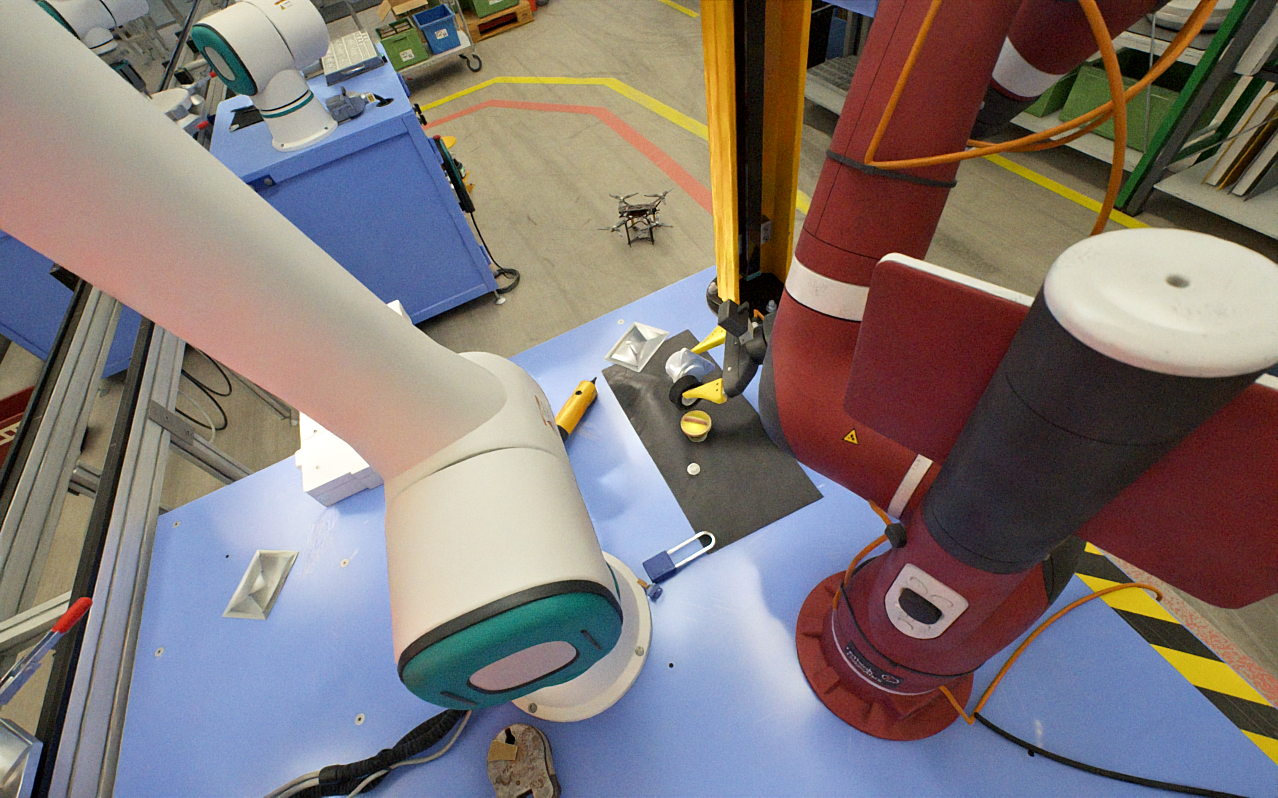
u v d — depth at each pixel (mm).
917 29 351
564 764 683
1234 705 595
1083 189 2297
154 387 1250
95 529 958
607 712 709
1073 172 2373
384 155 1954
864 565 607
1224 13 1759
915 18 351
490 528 473
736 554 802
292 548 961
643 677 726
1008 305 284
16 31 268
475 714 738
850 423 479
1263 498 255
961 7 333
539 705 711
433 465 534
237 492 1067
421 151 1981
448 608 435
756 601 757
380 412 485
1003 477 291
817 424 499
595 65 4103
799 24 738
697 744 668
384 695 777
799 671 695
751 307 1080
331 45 2408
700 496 868
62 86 282
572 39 4527
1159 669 626
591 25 4642
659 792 647
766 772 639
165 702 834
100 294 1568
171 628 910
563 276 2622
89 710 801
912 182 391
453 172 2195
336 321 421
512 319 2501
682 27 4225
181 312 366
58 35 291
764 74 827
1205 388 200
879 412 408
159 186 320
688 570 801
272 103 1759
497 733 719
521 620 428
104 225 315
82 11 1855
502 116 3870
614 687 708
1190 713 598
